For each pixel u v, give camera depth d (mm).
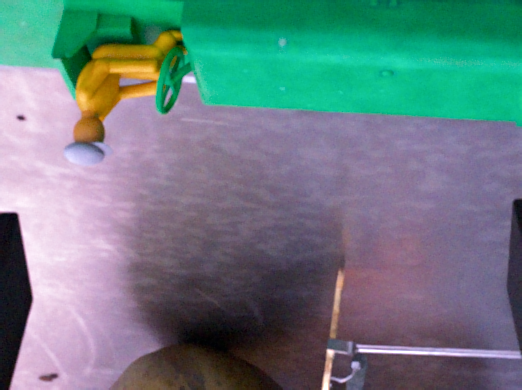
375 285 424
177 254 414
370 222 371
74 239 410
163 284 445
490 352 371
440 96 194
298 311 459
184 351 491
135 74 200
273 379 555
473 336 467
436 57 185
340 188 350
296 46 186
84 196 374
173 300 461
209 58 190
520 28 183
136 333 507
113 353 540
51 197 378
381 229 376
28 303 148
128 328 501
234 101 202
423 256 394
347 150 327
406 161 329
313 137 321
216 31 187
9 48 209
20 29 202
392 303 440
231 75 194
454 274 406
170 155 340
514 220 141
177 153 339
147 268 430
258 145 329
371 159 330
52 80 306
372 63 187
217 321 481
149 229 395
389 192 349
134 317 486
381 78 190
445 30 184
